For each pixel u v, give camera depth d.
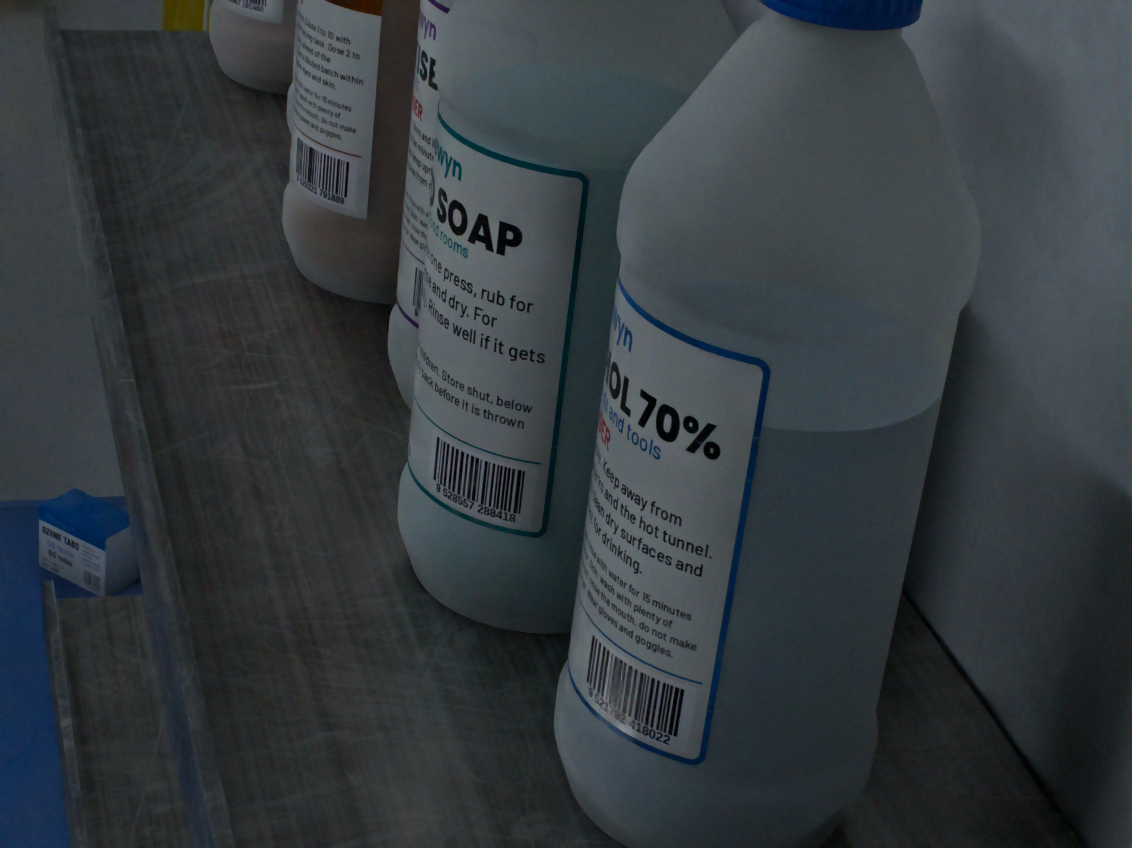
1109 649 0.607
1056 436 0.632
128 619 1.264
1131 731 0.597
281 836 0.581
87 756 1.149
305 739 0.619
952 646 0.700
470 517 0.660
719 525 0.534
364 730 0.625
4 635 1.757
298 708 0.631
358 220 0.852
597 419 0.640
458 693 0.646
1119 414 0.598
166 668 0.648
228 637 0.659
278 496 0.734
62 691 1.176
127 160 0.975
